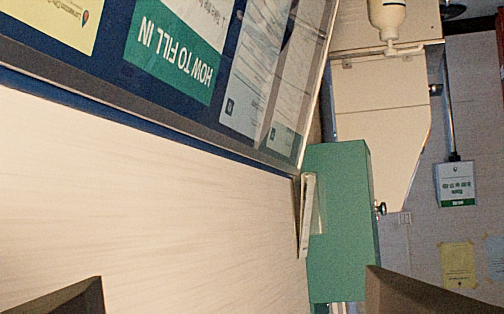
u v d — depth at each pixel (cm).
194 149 70.2
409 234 493.3
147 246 54.8
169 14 54.1
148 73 52.8
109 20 44.8
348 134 173.1
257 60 83.7
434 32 168.0
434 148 494.7
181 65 59.1
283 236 116.9
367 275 15.0
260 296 94.4
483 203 485.2
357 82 173.7
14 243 36.2
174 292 60.0
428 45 168.1
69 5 39.6
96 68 44.6
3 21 34.1
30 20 36.2
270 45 88.4
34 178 38.8
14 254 36.1
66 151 42.9
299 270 130.7
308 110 127.7
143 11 49.3
